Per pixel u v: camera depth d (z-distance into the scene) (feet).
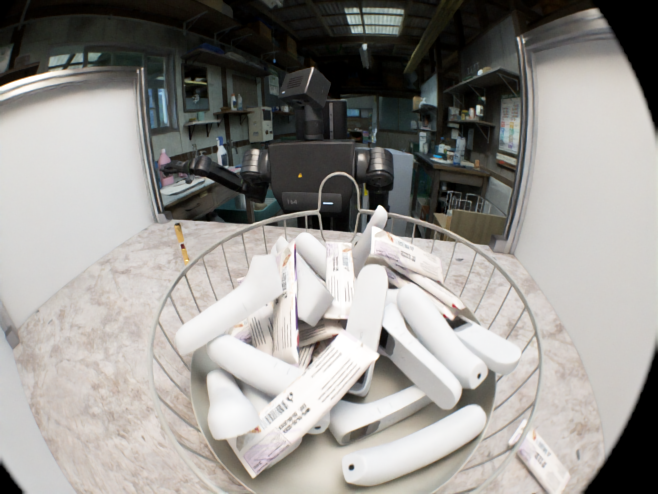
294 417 0.490
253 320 0.933
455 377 0.527
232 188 3.307
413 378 0.645
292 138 9.630
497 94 3.634
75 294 1.238
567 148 0.696
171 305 1.239
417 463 0.399
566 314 0.704
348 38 9.958
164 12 3.061
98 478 0.275
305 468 0.510
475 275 1.330
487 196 4.911
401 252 0.991
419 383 0.618
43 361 0.618
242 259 1.699
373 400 0.719
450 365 0.602
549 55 0.549
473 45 4.100
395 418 0.593
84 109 1.280
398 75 16.460
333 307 0.874
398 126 18.410
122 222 2.047
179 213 3.561
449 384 0.503
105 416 0.542
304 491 0.428
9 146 0.555
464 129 6.261
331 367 0.578
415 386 0.641
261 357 0.662
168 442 0.542
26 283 0.877
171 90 4.537
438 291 0.896
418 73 15.732
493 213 4.570
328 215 2.432
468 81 4.123
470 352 0.590
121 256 1.797
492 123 4.228
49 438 0.267
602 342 0.305
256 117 7.939
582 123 0.477
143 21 2.757
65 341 0.820
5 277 0.638
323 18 8.243
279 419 0.490
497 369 0.463
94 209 1.661
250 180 2.516
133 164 2.090
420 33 8.607
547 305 0.902
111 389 0.672
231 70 6.533
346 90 18.354
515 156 3.367
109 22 2.020
